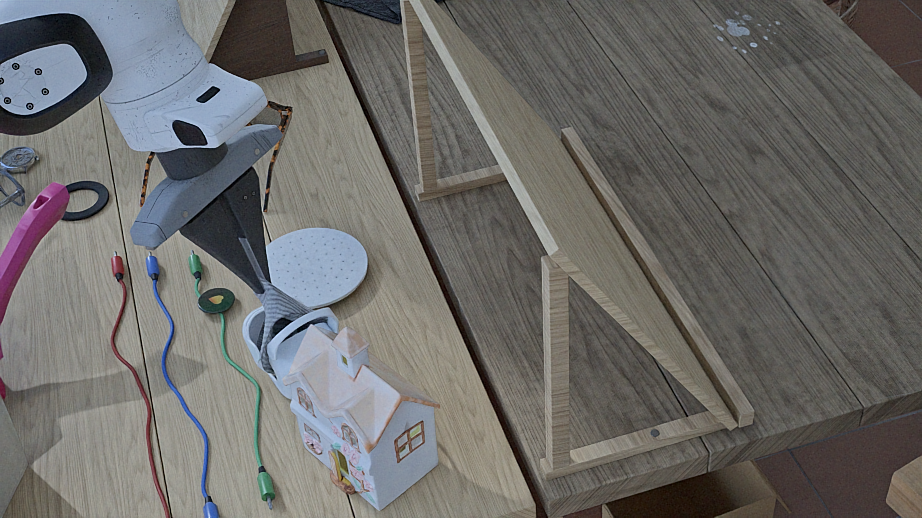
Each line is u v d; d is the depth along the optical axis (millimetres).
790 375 1160
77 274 1325
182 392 1194
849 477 2045
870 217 1311
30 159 1461
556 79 1527
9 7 936
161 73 982
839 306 1220
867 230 1296
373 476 1044
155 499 1104
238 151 1076
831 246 1282
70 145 1493
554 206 1016
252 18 1513
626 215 1292
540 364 1190
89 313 1281
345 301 1270
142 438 1155
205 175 1051
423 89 1281
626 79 1518
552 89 1513
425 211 1363
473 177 1382
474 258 1304
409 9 1215
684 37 1576
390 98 1521
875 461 2064
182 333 1251
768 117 1446
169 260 1332
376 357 1099
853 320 1206
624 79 1521
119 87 983
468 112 1490
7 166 1454
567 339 978
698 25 1593
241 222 1099
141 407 1183
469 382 1180
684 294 1246
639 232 1272
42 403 1195
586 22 1615
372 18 1655
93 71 951
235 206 1090
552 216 970
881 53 2903
